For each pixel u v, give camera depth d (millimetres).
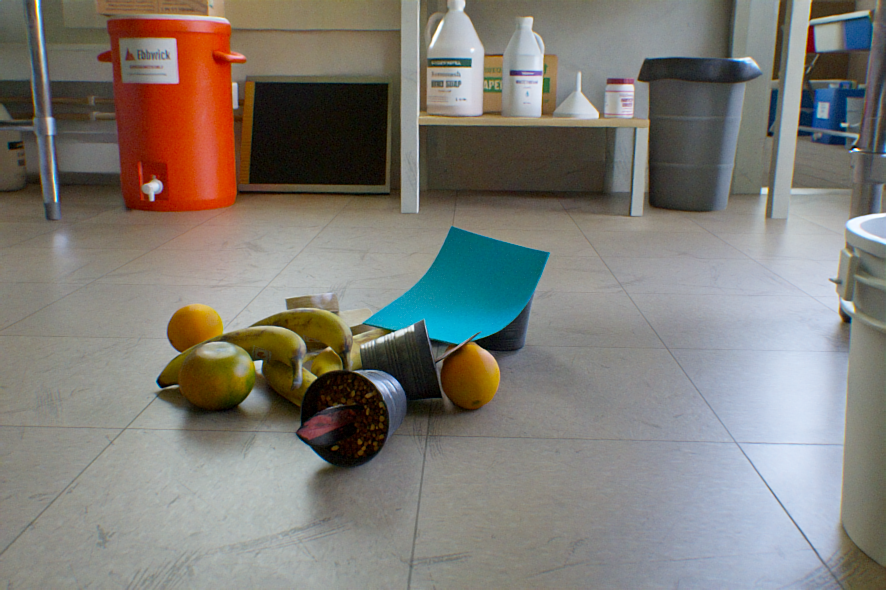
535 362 1077
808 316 1302
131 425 871
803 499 729
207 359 890
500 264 1104
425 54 2630
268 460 794
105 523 679
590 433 862
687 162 2322
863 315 615
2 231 1947
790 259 1723
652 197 2430
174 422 879
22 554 634
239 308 1316
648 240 1914
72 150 2725
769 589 599
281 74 2715
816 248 1840
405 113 2209
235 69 2716
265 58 2705
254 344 946
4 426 865
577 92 2268
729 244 1876
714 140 2300
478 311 1070
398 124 2739
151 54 2151
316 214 2234
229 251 1747
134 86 2181
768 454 817
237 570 616
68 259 1656
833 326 1250
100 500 716
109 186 2763
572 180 2750
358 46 2687
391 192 2684
